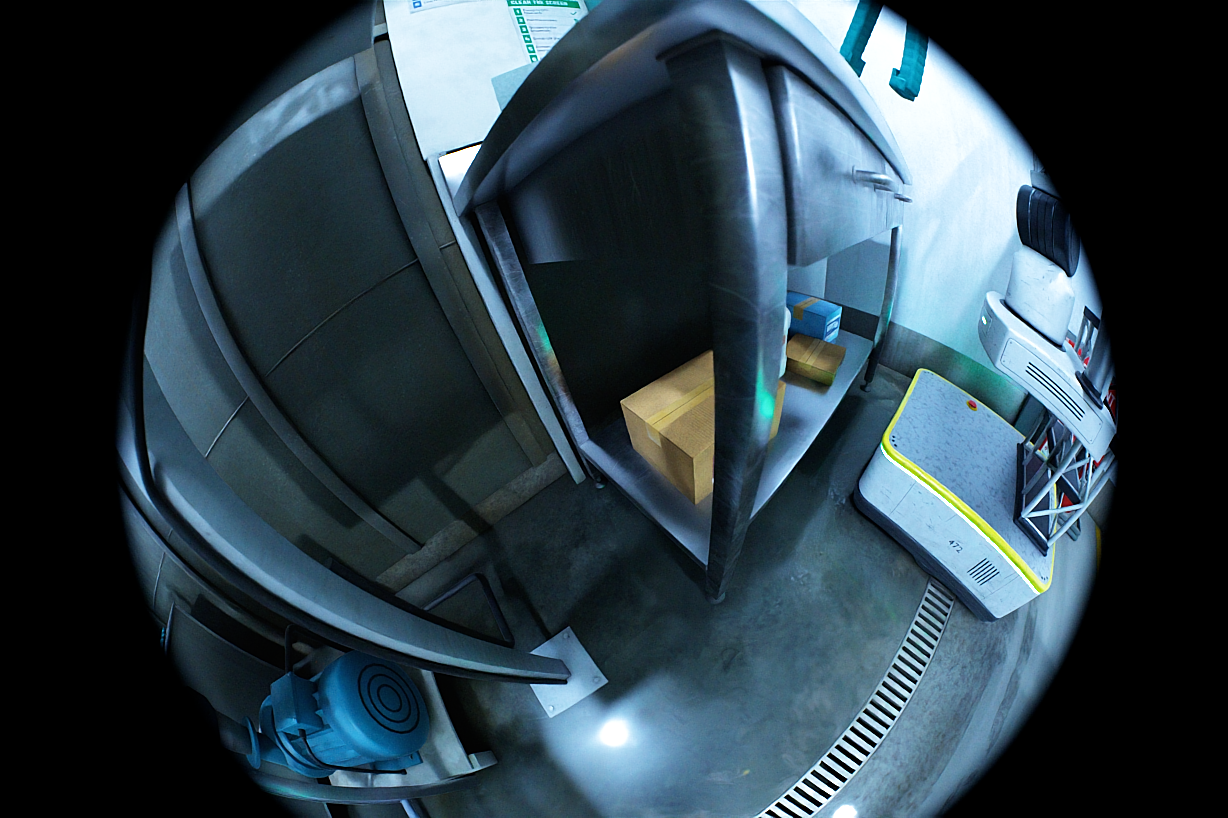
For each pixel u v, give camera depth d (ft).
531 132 0.506
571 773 1.186
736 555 1.393
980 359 1.821
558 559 2.650
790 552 2.130
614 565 2.489
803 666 1.438
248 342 0.866
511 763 1.249
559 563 2.616
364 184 0.988
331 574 0.560
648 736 1.365
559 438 2.826
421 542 2.523
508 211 1.720
